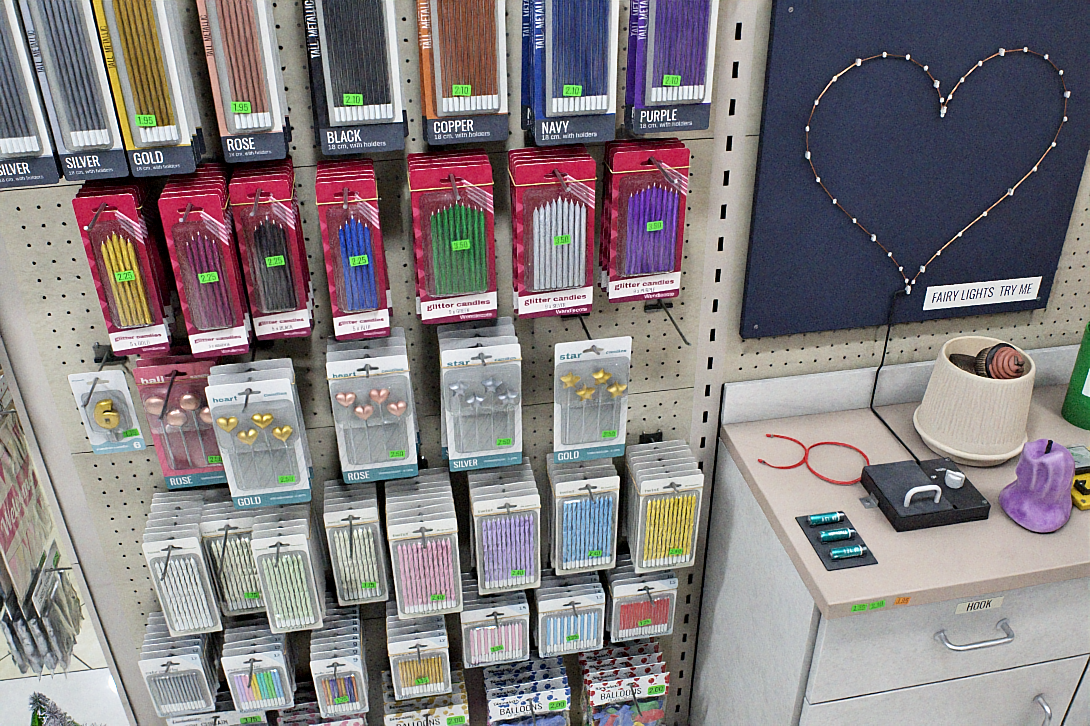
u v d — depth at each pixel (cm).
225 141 109.6
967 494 133.9
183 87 106.6
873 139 132.4
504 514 141.4
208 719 159.3
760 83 127.5
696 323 144.9
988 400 137.7
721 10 121.7
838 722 135.5
